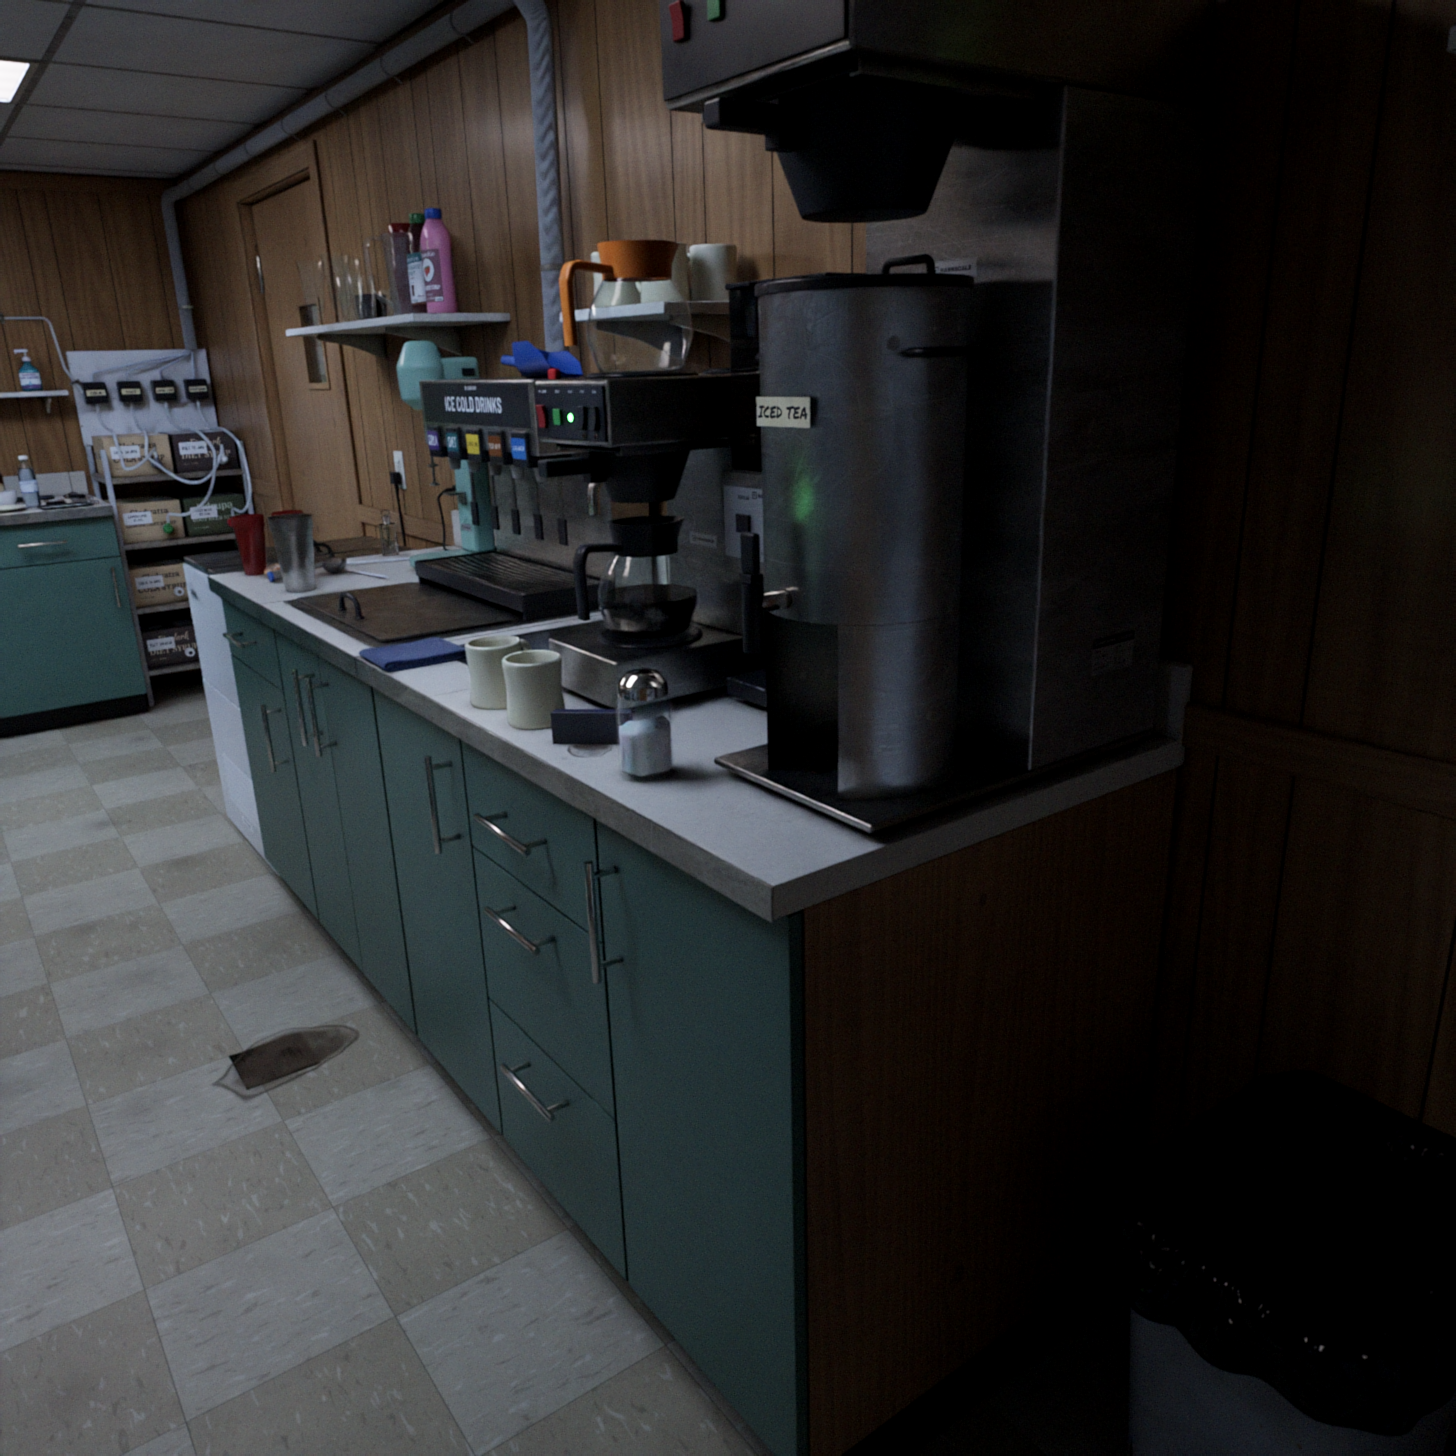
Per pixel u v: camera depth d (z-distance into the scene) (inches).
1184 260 51.00
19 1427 63.37
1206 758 59.03
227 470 199.36
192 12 108.20
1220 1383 47.70
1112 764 56.13
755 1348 55.22
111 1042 99.78
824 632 56.51
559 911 63.89
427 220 106.23
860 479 45.99
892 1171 53.13
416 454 137.40
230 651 119.24
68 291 195.00
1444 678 48.93
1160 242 49.74
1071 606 51.93
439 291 107.10
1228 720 56.97
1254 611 55.27
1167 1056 64.94
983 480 51.56
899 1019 50.84
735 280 79.42
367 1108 89.79
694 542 71.89
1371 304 48.26
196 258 201.45
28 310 192.30
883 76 40.14
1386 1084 54.74
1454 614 48.10
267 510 197.32
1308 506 52.14
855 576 47.22
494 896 71.37
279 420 184.83
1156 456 53.11
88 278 196.26
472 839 72.47
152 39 116.19
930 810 49.41
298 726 102.54
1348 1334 42.55
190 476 196.11
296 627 92.69
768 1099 49.48
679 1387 64.57
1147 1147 67.48
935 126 43.57
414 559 114.24
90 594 185.52
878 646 48.08
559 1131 70.53
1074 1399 63.07
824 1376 53.68
